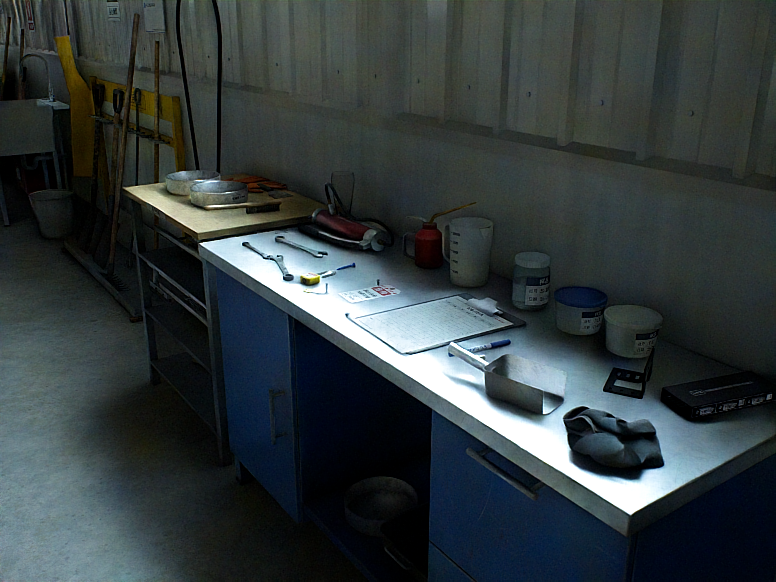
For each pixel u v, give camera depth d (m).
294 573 2.146
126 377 3.299
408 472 2.291
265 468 2.280
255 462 2.341
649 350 1.518
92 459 2.691
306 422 2.069
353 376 2.120
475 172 2.032
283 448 2.132
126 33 4.289
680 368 1.477
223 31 3.209
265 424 2.210
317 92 2.665
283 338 1.986
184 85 3.537
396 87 2.250
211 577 2.129
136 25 4.006
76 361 3.448
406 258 2.137
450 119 2.098
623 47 1.590
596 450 1.137
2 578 2.122
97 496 2.484
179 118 3.721
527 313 1.746
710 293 1.516
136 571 2.151
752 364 1.470
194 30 3.470
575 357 1.523
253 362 2.194
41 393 3.156
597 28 1.635
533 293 1.742
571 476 1.129
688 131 1.503
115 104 4.499
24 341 3.656
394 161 2.333
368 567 1.896
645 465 1.157
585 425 1.228
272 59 2.895
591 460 1.170
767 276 1.410
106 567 2.166
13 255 4.954
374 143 2.405
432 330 1.640
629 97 1.602
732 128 1.426
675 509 1.113
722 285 1.490
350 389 2.127
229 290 2.240
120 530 2.321
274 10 2.808
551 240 1.849
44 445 2.776
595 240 1.734
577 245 1.782
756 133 1.382
